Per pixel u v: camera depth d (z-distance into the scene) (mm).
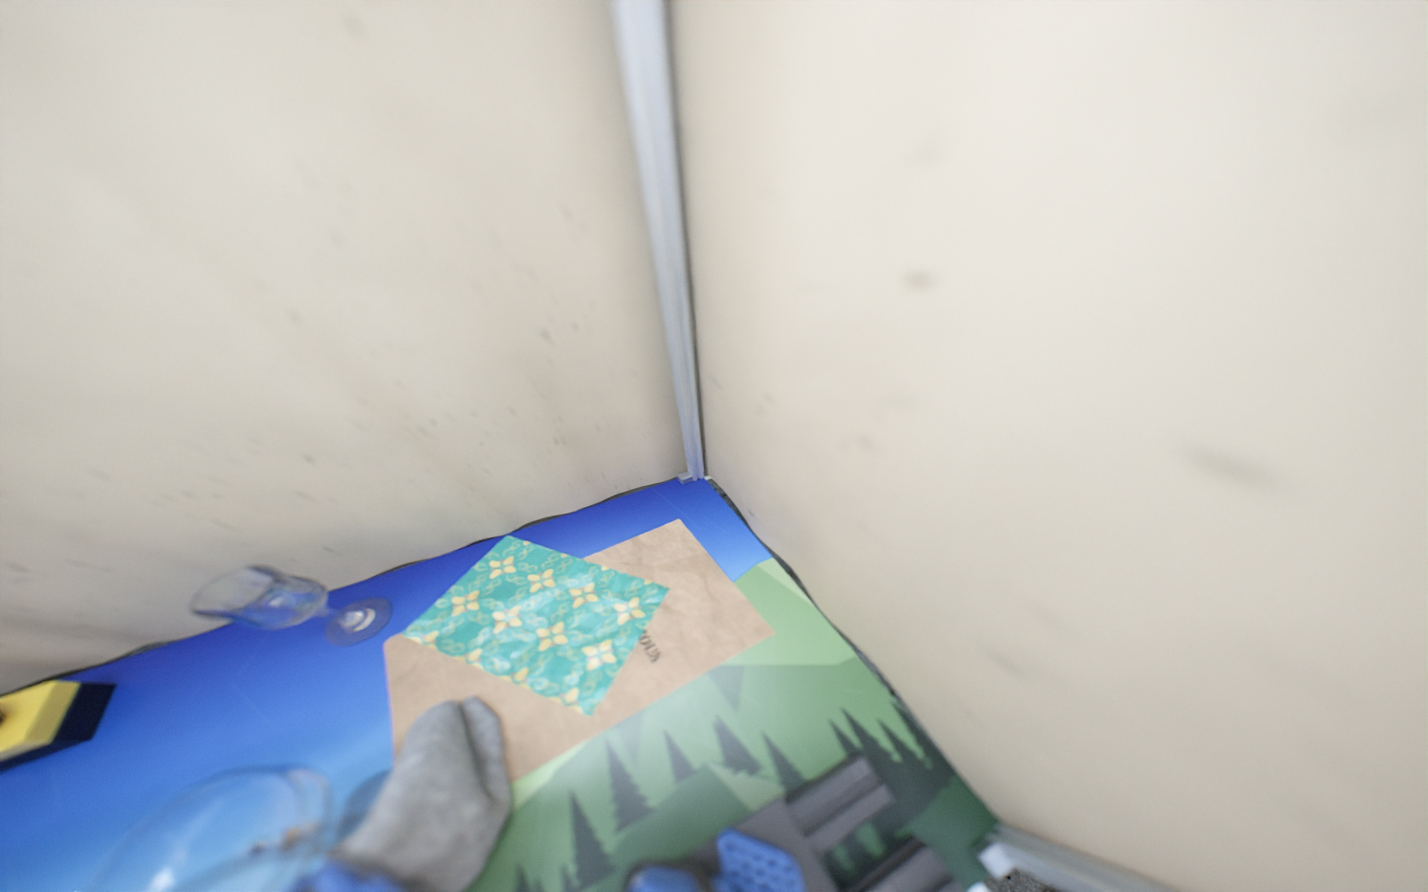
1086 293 127
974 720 312
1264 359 105
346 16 195
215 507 361
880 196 174
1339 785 132
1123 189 109
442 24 209
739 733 398
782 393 321
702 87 236
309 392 318
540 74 236
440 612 491
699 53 225
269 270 256
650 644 462
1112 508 155
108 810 357
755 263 269
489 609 493
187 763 382
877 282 198
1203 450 124
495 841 341
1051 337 141
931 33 132
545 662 447
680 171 300
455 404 386
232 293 253
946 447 204
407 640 466
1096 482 154
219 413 302
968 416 184
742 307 314
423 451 409
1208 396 117
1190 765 174
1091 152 111
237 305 258
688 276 373
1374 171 80
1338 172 83
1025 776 284
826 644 463
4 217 198
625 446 551
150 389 272
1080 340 134
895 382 216
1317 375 99
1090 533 167
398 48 209
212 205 224
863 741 393
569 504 592
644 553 554
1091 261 122
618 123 271
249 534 397
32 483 286
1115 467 146
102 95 184
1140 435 135
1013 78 119
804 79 174
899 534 276
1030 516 186
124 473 308
